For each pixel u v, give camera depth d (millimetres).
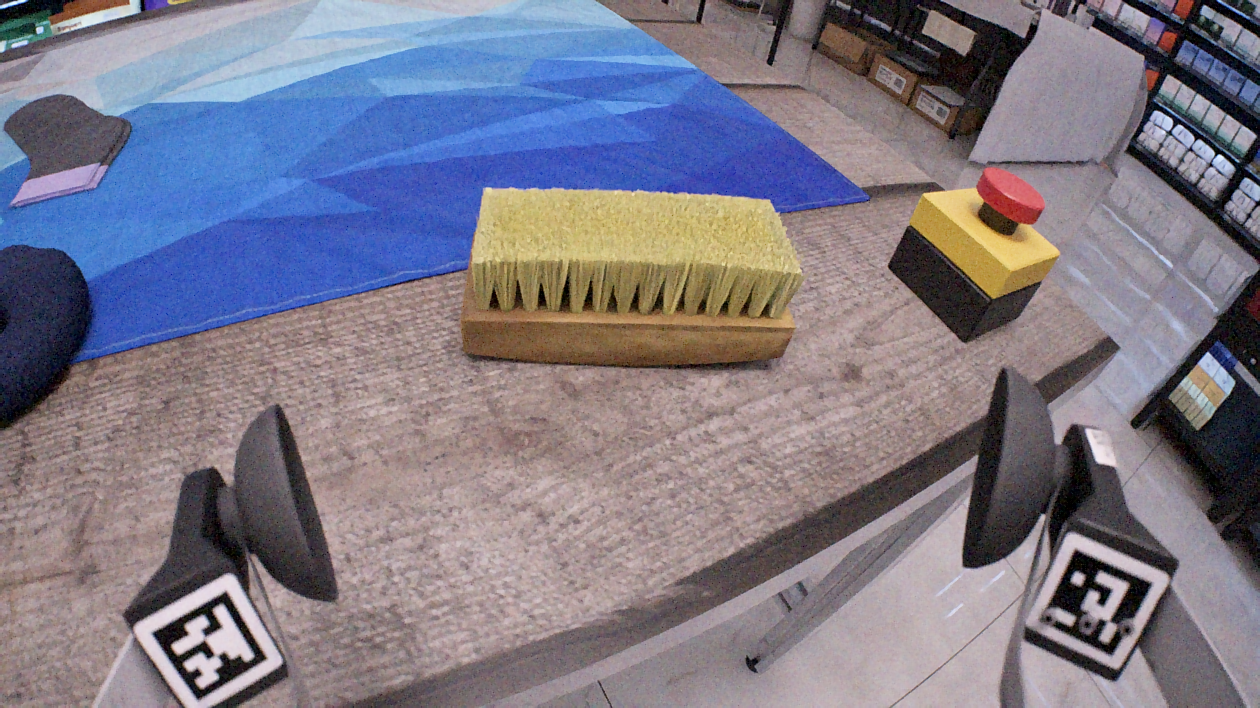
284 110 377
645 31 603
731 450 232
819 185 401
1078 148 2808
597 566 191
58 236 253
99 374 201
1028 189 286
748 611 893
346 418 214
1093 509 73
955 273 300
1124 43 3627
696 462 226
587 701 761
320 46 473
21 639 122
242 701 73
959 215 296
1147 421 1380
